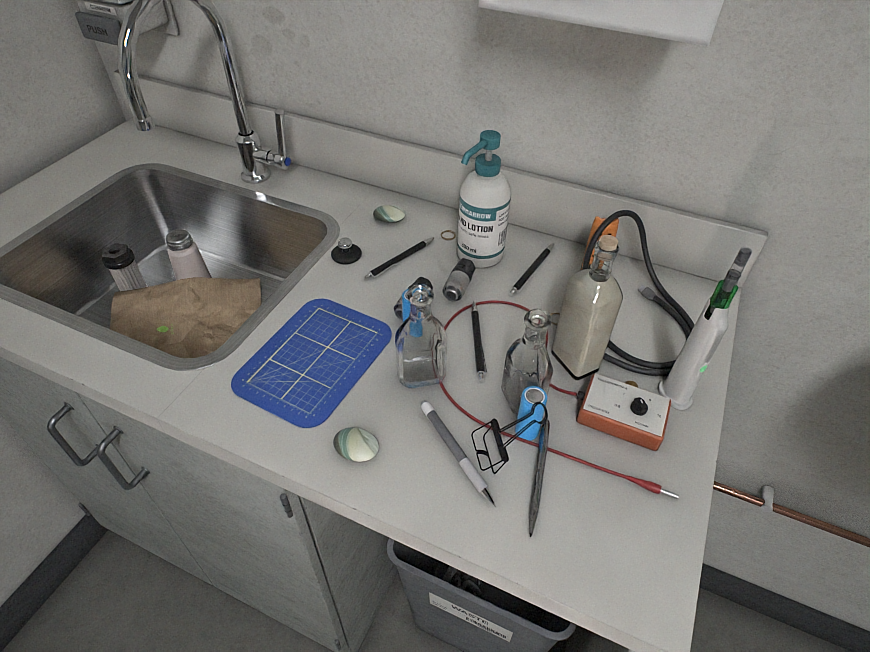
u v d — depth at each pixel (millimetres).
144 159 1023
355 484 601
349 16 808
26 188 957
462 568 566
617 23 542
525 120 800
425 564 1296
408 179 935
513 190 866
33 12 939
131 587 1371
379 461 619
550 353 727
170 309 960
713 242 786
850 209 700
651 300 795
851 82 616
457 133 858
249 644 1291
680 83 687
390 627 1319
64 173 989
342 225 901
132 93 718
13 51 930
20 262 864
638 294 803
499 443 602
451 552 553
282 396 673
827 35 599
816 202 711
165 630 1308
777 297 816
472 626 1102
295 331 743
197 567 1227
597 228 755
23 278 875
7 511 1186
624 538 565
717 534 1235
